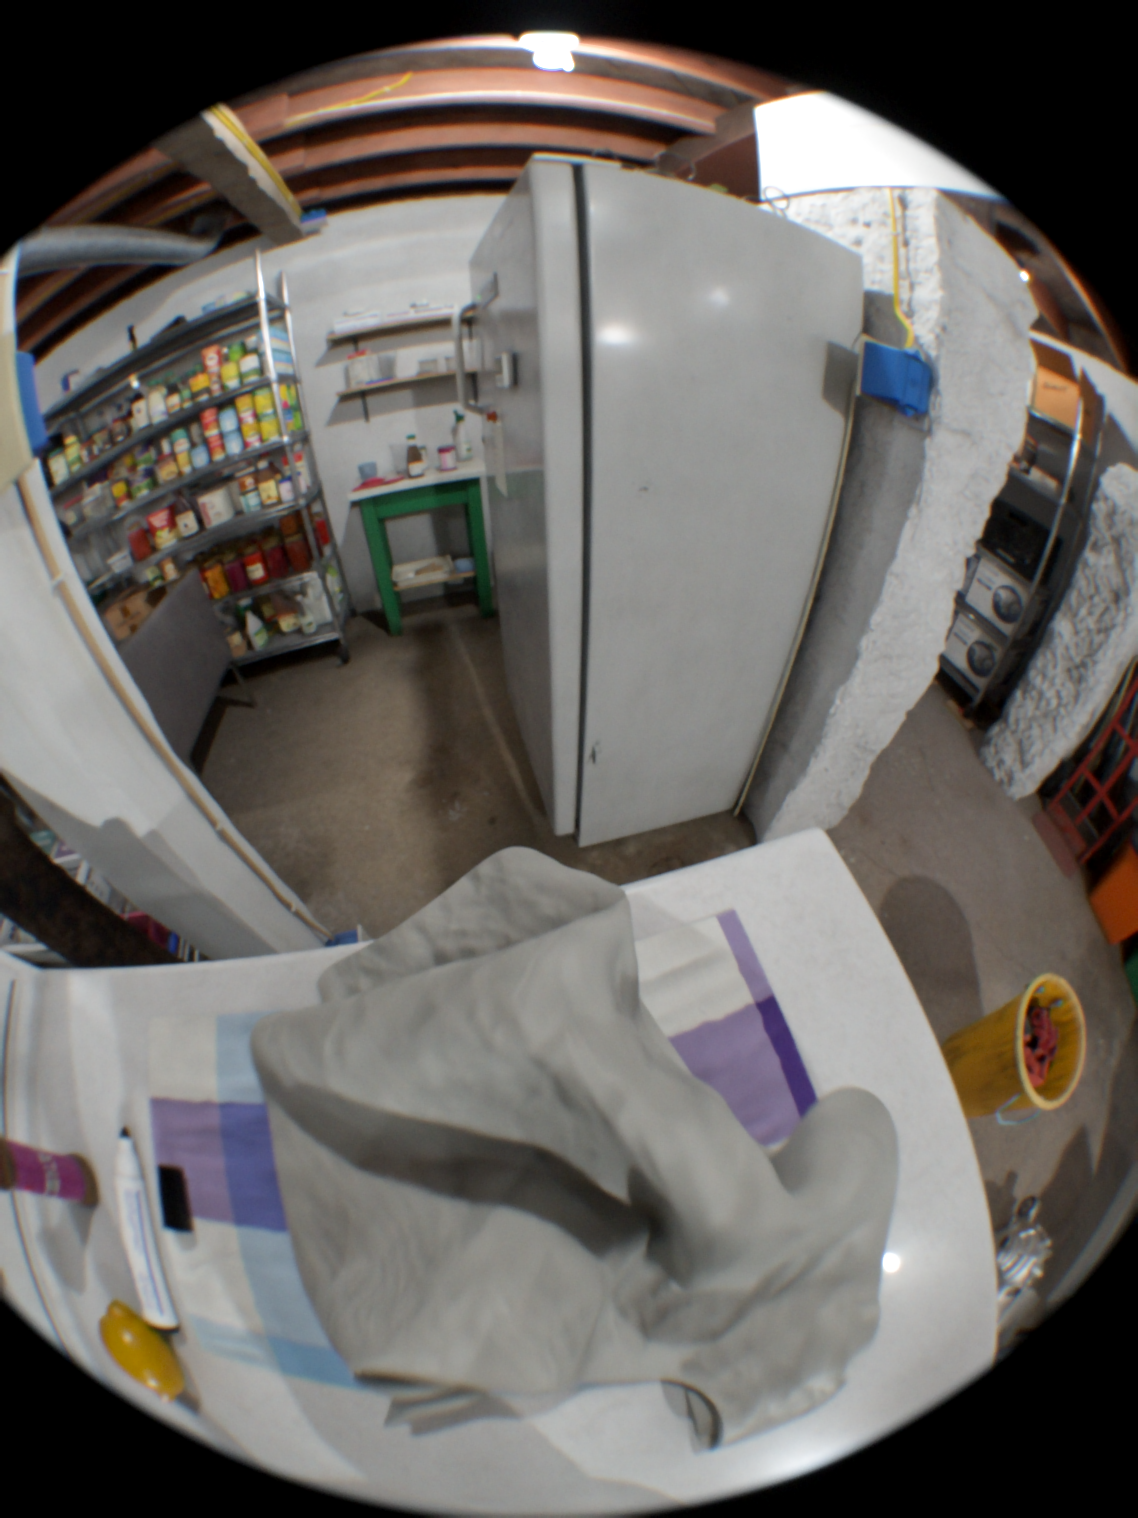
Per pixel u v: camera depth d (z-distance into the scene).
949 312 0.207
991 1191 0.418
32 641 0.219
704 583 0.752
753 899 0.231
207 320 0.784
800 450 0.569
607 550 0.672
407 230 0.907
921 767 1.464
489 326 0.612
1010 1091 0.449
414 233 0.929
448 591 2.437
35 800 0.295
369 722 1.738
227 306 0.734
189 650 1.291
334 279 1.022
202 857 0.487
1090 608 0.715
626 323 0.399
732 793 1.301
